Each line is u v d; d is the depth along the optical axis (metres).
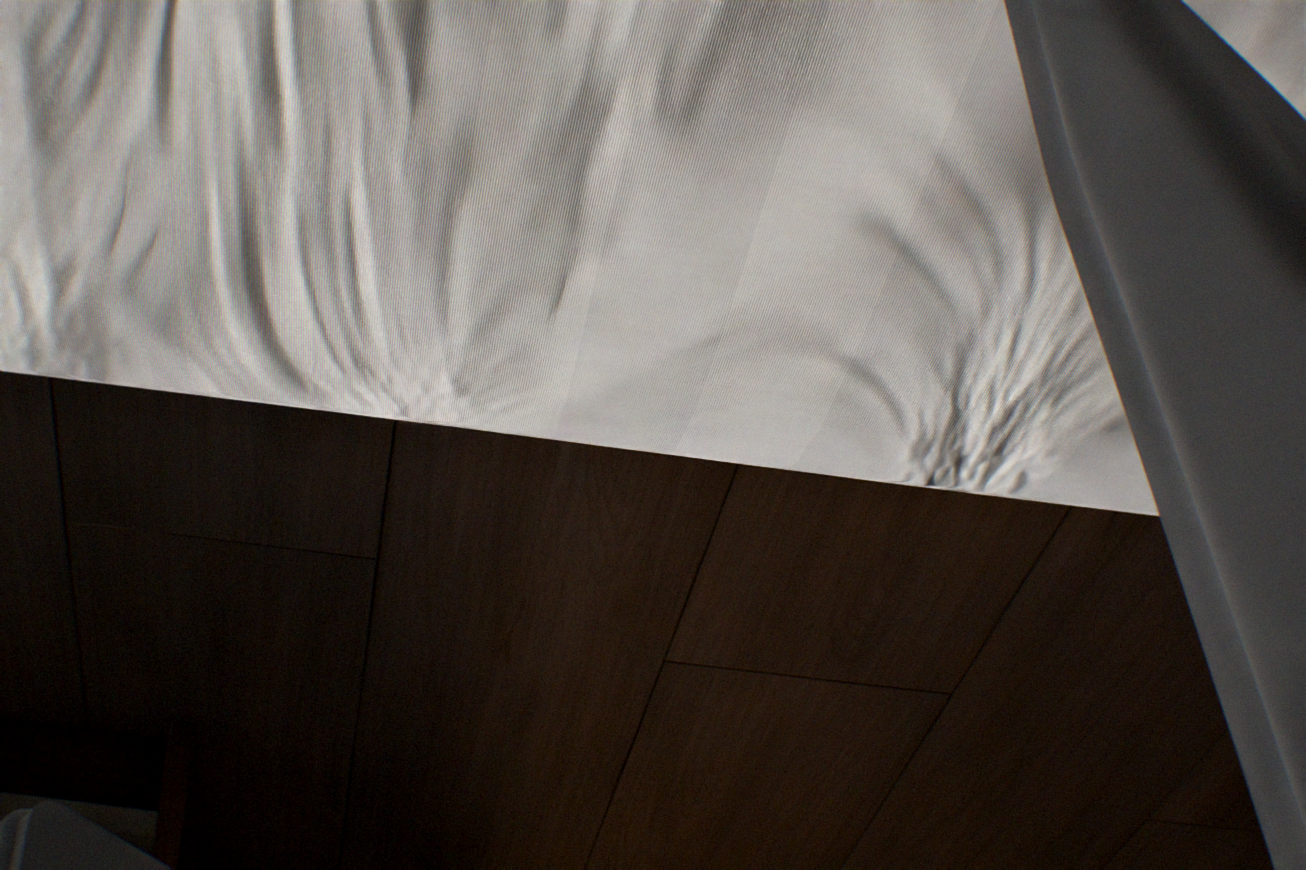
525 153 0.223
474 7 0.208
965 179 0.222
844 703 1.878
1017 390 0.252
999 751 1.937
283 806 2.137
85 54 0.215
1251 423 0.064
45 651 1.895
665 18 0.208
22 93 0.220
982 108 0.215
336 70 0.215
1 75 0.218
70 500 1.680
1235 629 0.061
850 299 0.239
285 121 0.221
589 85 0.215
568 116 0.219
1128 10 0.079
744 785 2.028
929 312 0.240
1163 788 1.981
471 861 2.222
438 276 0.241
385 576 1.746
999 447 0.265
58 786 1.994
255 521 1.688
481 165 0.225
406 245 0.237
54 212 0.235
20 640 1.881
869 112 0.216
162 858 1.942
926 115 0.216
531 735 1.969
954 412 0.258
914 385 0.253
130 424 1.585
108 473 1.644
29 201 0.234
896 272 0.235
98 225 0.237
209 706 1.963
